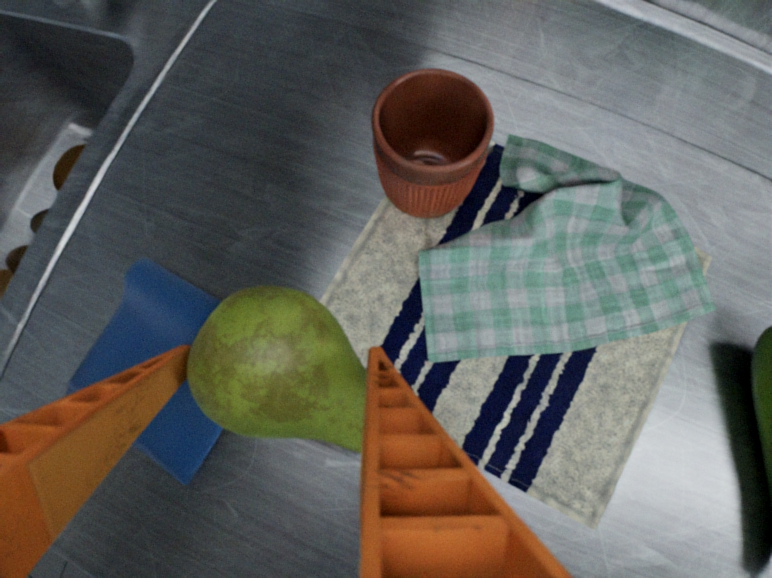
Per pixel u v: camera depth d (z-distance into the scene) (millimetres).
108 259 336
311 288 323
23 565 73
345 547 283
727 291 308
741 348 298
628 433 286
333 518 287
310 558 282
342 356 151
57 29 413
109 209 346
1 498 70
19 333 328
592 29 278
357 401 153
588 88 332
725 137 310
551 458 285
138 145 358
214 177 347
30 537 76
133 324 315
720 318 304
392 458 91
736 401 290
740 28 238
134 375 129
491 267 303
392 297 315
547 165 328
